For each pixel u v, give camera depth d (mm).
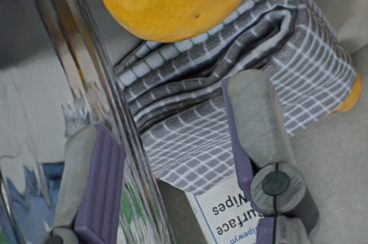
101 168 138
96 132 145
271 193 105
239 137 120
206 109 282
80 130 147
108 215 134
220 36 284
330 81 335
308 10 267
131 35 307
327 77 320
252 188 109
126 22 206
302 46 267
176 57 297
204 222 483
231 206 463
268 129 119
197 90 288
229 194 466
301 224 105
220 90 282
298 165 552
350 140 526
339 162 530
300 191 104
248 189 114
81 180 133
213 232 474
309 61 287
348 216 521
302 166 550
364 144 518
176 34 213
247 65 276
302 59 277
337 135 533
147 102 303
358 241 514
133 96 307
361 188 516
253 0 276
